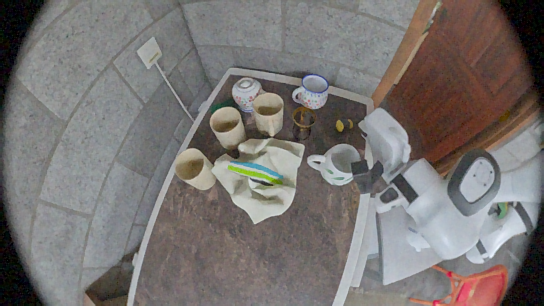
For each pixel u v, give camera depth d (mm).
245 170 384
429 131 1082
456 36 574
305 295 340
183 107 759
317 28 486
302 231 410
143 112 539
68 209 274
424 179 207
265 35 570
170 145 750
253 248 395
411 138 1320
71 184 288
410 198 213
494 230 171
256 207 402
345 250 382
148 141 603
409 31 372
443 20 617
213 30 591
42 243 155
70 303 177
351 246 386
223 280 360
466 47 531
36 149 165
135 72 443
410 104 1273
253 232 412
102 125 378
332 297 332
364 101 576
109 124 404
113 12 259
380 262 536
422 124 1160
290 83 614
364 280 985
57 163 237
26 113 119
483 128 553
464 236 133
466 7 374
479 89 530
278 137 520
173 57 589
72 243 271
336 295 334
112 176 453
